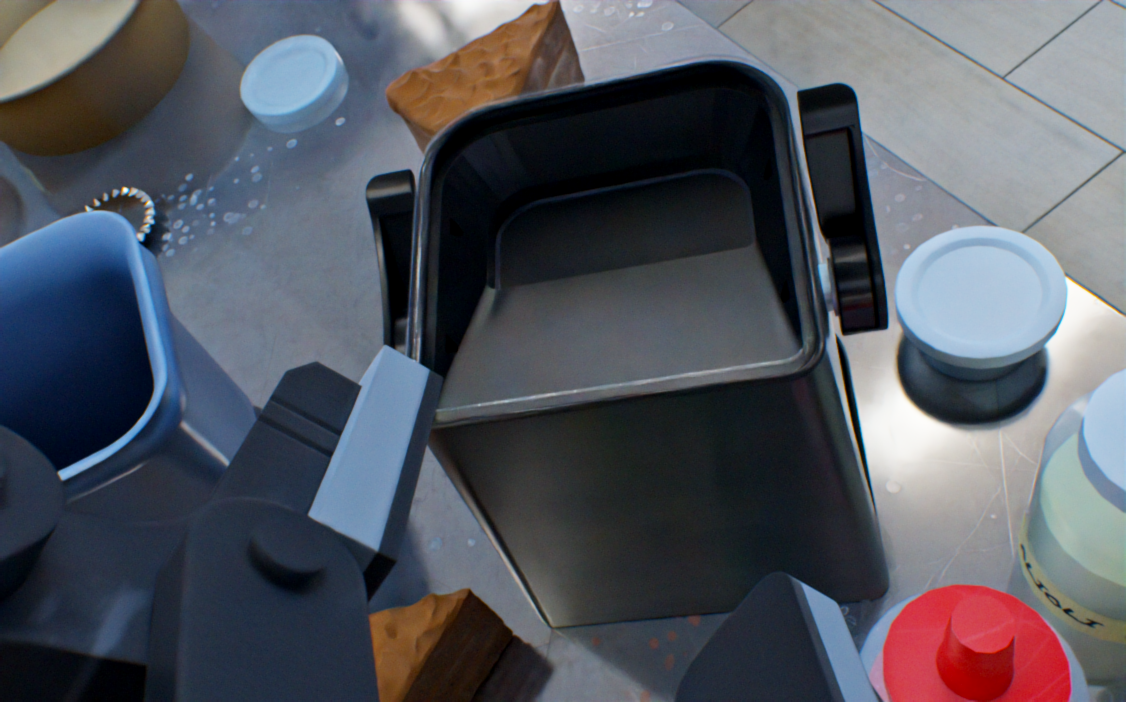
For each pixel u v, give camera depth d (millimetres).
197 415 478
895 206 538
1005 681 266
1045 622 279
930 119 1631
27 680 61
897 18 1741
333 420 98
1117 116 1549
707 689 121
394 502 84
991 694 267
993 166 1563
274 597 66
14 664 60
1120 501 296
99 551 68
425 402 102
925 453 474
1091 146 1537
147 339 441
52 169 723
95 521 70
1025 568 376
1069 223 1488
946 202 532
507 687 472
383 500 84
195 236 659
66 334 510
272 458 87
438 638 423
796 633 111
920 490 466
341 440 94
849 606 451
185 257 652
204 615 62
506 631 474
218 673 59
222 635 61
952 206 530
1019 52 1647
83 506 458
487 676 477
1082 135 1549
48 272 487
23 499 61
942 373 489
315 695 61
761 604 120
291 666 62
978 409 477
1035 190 1527
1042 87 1606
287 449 90
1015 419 471
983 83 1637
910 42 1711
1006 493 457
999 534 449
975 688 265
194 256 651
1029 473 458
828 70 1728
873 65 1709
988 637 242
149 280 467
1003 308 460
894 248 527
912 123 1636
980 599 246
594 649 470
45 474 64
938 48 1691
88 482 425
